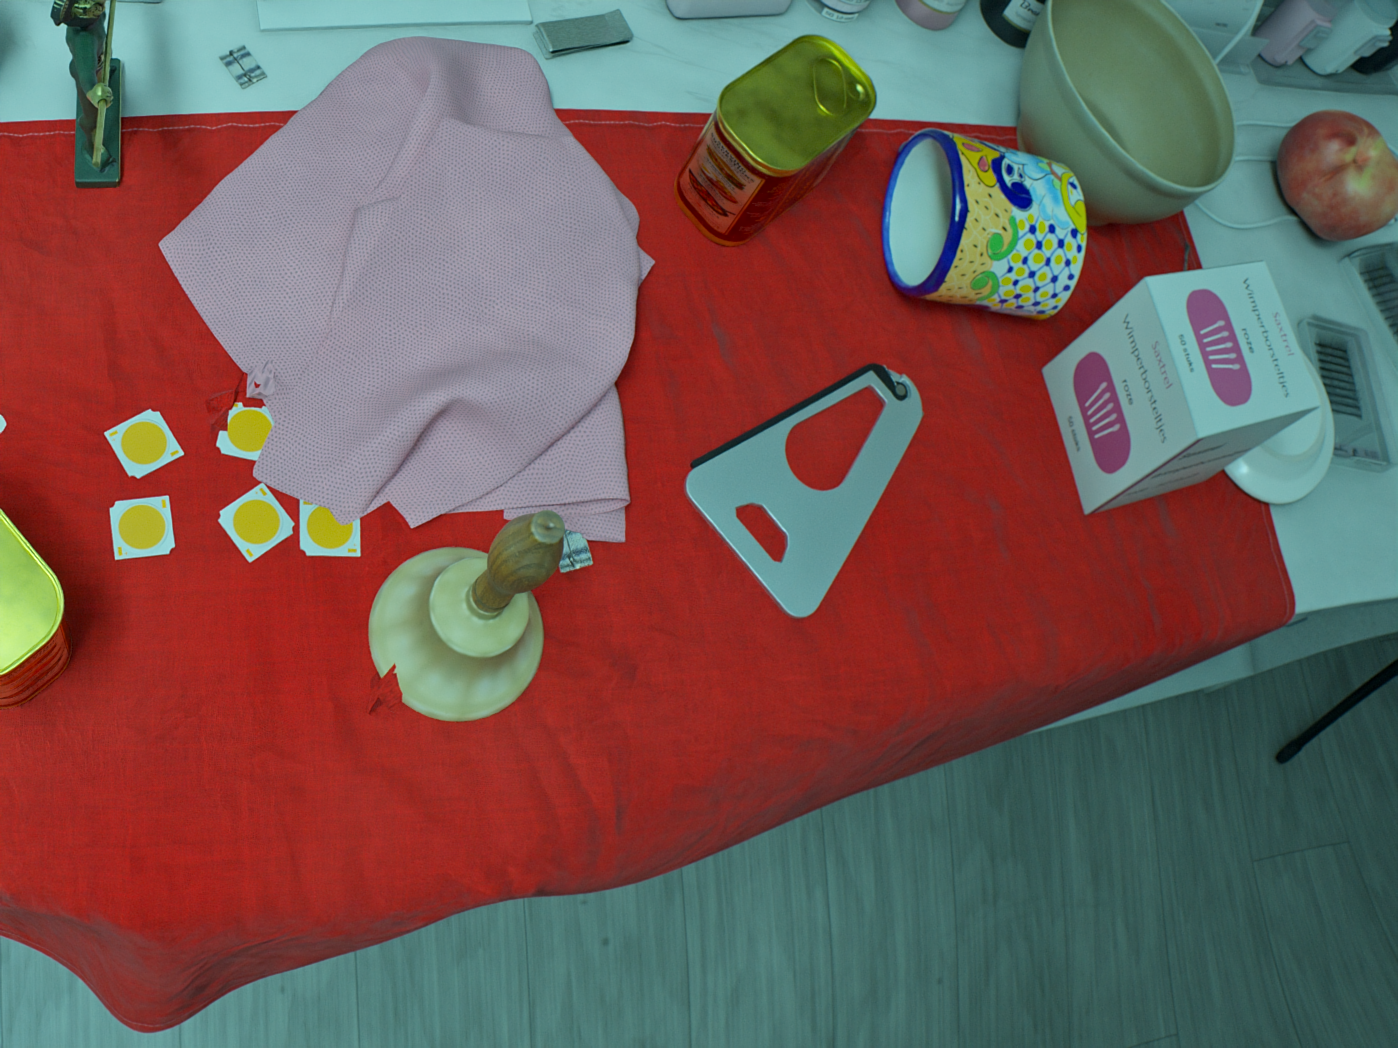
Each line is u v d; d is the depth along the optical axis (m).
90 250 0.693
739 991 1.314
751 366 0.656
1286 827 1.308
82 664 0.605
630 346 0.620
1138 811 1.346
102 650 0.607
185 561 0.624
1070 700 0.624
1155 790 1.355
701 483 0.626
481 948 1.357
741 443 0.634
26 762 0.585
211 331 0.672
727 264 0.682
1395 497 0.604
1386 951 1.233
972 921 1.317
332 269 0.670
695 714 0.583
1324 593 0.582
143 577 0.621
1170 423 0.530
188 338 0.670
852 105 0.626
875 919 1.333
